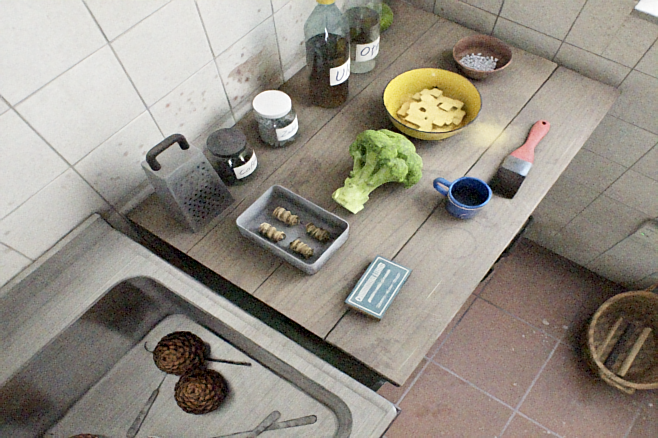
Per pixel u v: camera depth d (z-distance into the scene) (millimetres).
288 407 987
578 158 1375
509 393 1609
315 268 848
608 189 1411
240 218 870
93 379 988
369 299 834
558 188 1528
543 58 1129
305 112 1049
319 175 975
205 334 1054
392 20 1127
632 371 1634
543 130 1014
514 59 1126
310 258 889
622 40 1024
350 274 878
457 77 1003
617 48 1045
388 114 966
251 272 878
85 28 630
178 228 917
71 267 869
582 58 1110
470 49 1109
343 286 867
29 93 624
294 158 993
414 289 866
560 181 1496
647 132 1178
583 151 1342
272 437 961
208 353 1036
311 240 906
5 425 845
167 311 1050
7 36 559
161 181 763
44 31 590
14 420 858
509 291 1773
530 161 979
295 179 970
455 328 1708
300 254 893
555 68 1115
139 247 887
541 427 1562
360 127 1031
